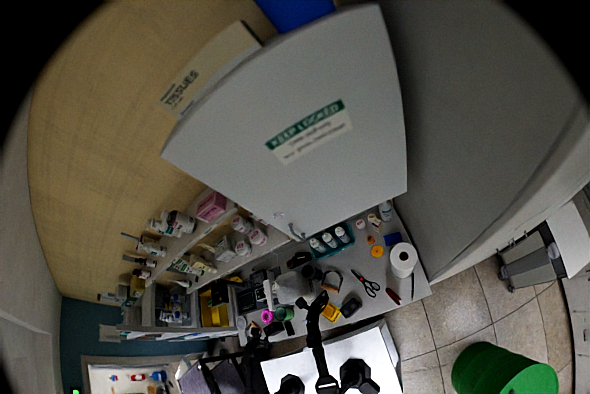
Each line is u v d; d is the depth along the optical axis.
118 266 0.899
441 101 0.190
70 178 0.286
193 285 1.035
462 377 0.939
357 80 0.218
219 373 1.655
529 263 0.671
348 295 1.033
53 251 0.458
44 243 0.371
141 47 0.136
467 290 1.329
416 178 0.507
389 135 0.340
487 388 0.577
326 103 0.257
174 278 1.322
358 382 0.826
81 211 0.426
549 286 0.784
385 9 0.109
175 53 0.199
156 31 0.122
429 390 1.245
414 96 0.253
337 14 0.117
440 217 0.452
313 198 0.506
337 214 0.610
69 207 0.366
